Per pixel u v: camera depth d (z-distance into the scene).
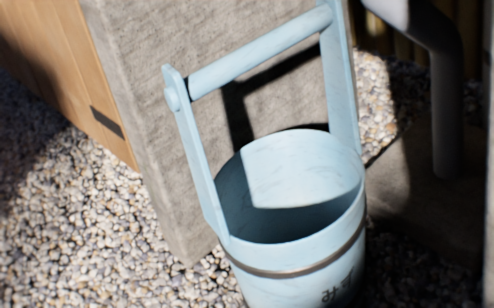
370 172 0.823
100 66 0.791
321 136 0.698
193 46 0.700
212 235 0.817
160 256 0.843
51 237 0.982
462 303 0.662
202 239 0.805
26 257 0.930
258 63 0.550
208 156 0.769
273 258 0.573
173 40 0.678
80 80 0.901
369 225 0.789
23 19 1.018
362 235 0.630
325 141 0.697
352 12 1.097
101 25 0.619
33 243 0.953
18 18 1.041
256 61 0.547
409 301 0.686
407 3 0.571
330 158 0.704
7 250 0.985
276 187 0.751
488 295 0.320
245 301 0.691
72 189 1.049
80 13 0.750
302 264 0.577
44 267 0.895
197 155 0.537
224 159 0.791
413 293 0.683
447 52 0.666
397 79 1.091
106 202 0.991
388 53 1.065
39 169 1.170
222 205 0.687
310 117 0.895
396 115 0.982
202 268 0.805
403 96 1.034
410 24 0.595
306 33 0.568
